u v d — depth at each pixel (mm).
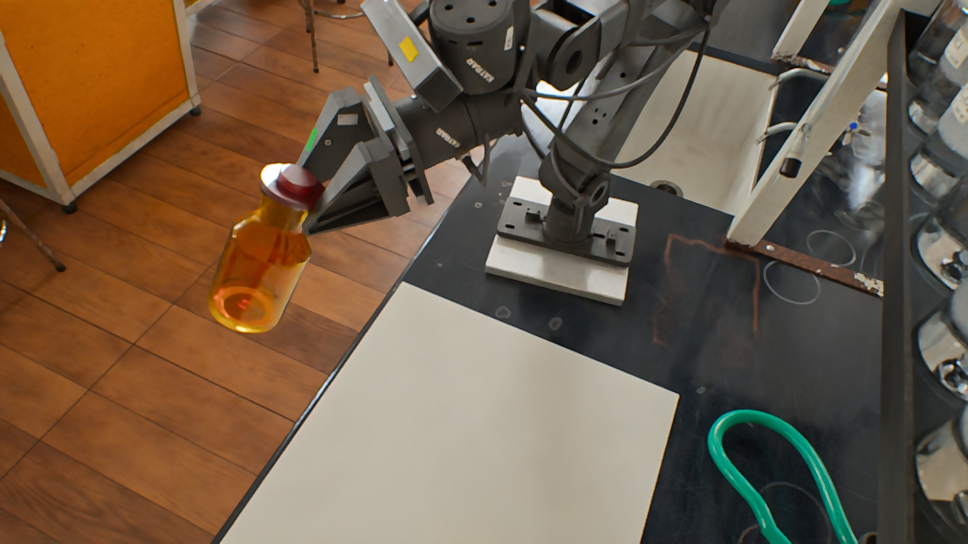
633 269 851
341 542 597
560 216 801
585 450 677
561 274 814
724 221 927
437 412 692
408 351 739
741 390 742
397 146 468
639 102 704
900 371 331
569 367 743
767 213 829
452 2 445
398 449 661
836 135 715
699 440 696
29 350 1584
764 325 808
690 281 846
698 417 715
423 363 730
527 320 783
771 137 1071
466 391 711
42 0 1458
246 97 2318
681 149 1347
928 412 348
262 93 2341
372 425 676
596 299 808
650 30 676
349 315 1732
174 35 1928
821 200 976
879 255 908
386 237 1928
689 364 760
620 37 573
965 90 425
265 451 1467
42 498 1358
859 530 645
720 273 860
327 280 1803
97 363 1576
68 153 1772
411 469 648
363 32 2670
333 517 611
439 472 648
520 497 639
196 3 2302
